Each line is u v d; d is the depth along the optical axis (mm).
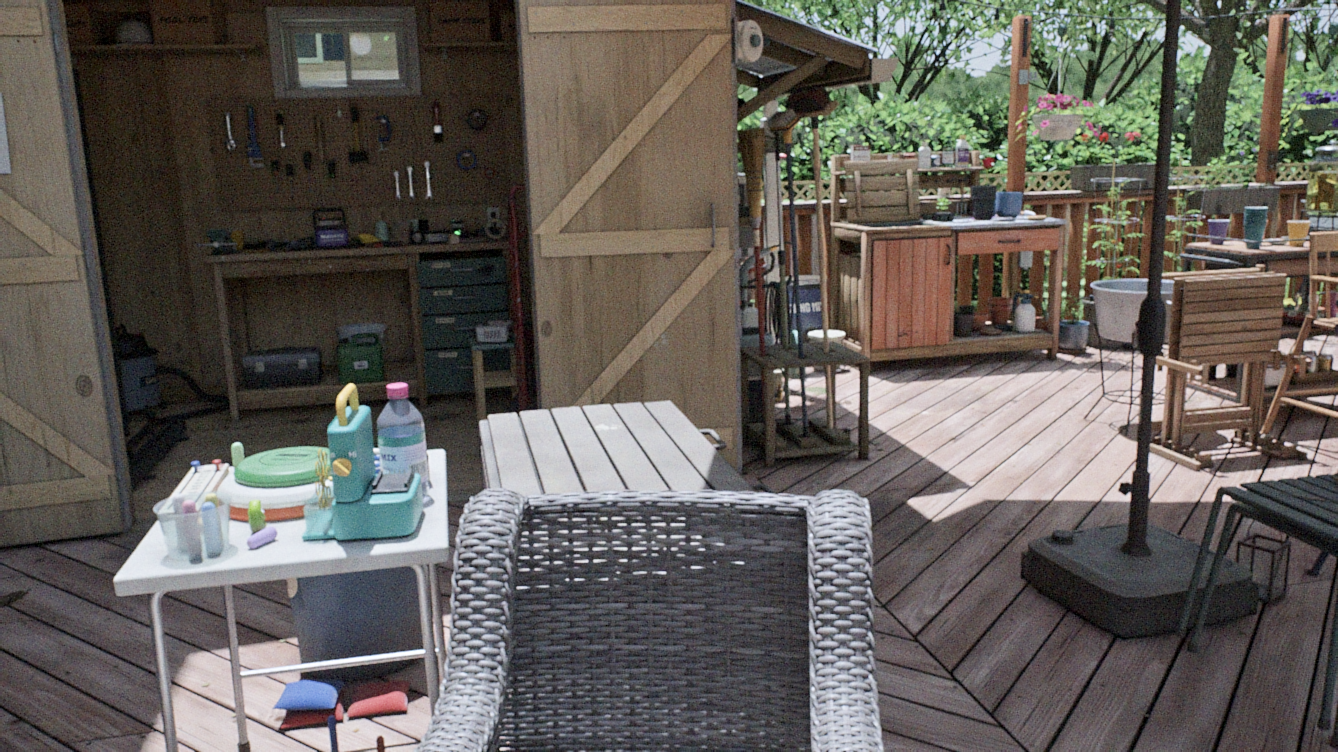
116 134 5865
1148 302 3051
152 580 1820
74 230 3782
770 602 1822
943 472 4530
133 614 3343
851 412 5567
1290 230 5022
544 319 4203
